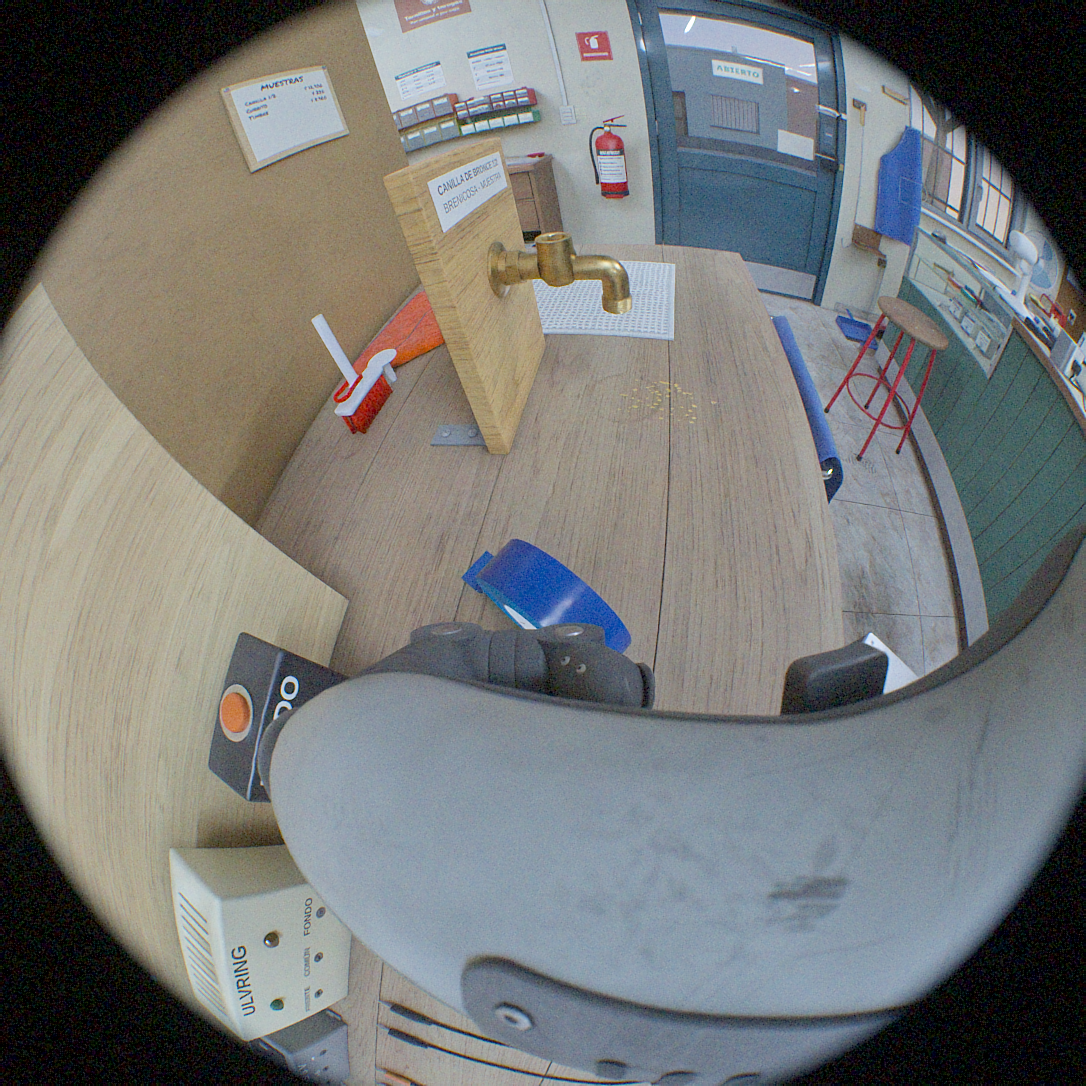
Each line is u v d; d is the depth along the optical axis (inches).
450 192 7.41
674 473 13.35
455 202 7.79
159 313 7.94
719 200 58.57
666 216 65.83
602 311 18.86
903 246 45.50
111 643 4.21
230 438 13.67
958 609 35.33
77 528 3.41
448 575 12.79
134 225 4.38
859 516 45.82
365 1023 4.60
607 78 35.96
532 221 59.31
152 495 5.35
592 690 3.40
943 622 35.72
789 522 11.79
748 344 16.41
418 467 15.33
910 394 46.68
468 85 39.05
